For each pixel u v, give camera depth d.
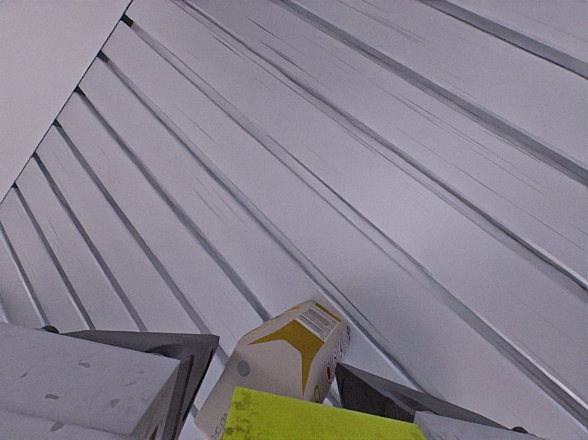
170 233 0.246
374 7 0.204
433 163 0.177
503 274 0.157
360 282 0.184
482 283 0.160
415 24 0.192
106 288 0.265
